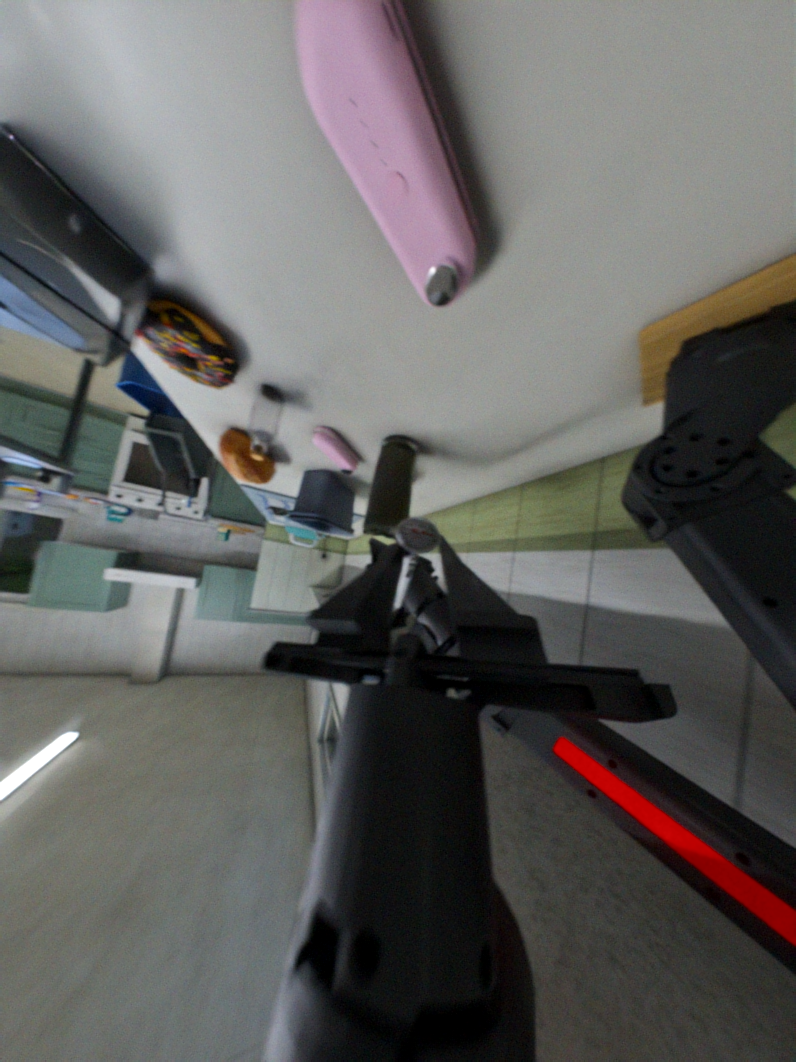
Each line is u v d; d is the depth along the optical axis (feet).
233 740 6.499
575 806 0.850
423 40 0.310
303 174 0.443
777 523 0.436
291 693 9.244
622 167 0.377
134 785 4.863
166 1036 2.363
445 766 0.211
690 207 0.402
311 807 5.066
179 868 3.728
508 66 0.317
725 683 0.712
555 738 0.610
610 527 1.069
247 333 0.799
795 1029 0.403
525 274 0.532
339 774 0.230
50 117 0.417
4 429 6.175
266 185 0.464
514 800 0.839
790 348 0.458
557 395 0.836
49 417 6.517
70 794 4.468
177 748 5.932
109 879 3.452
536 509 1.435
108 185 0.496
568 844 0.709
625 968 0.466
